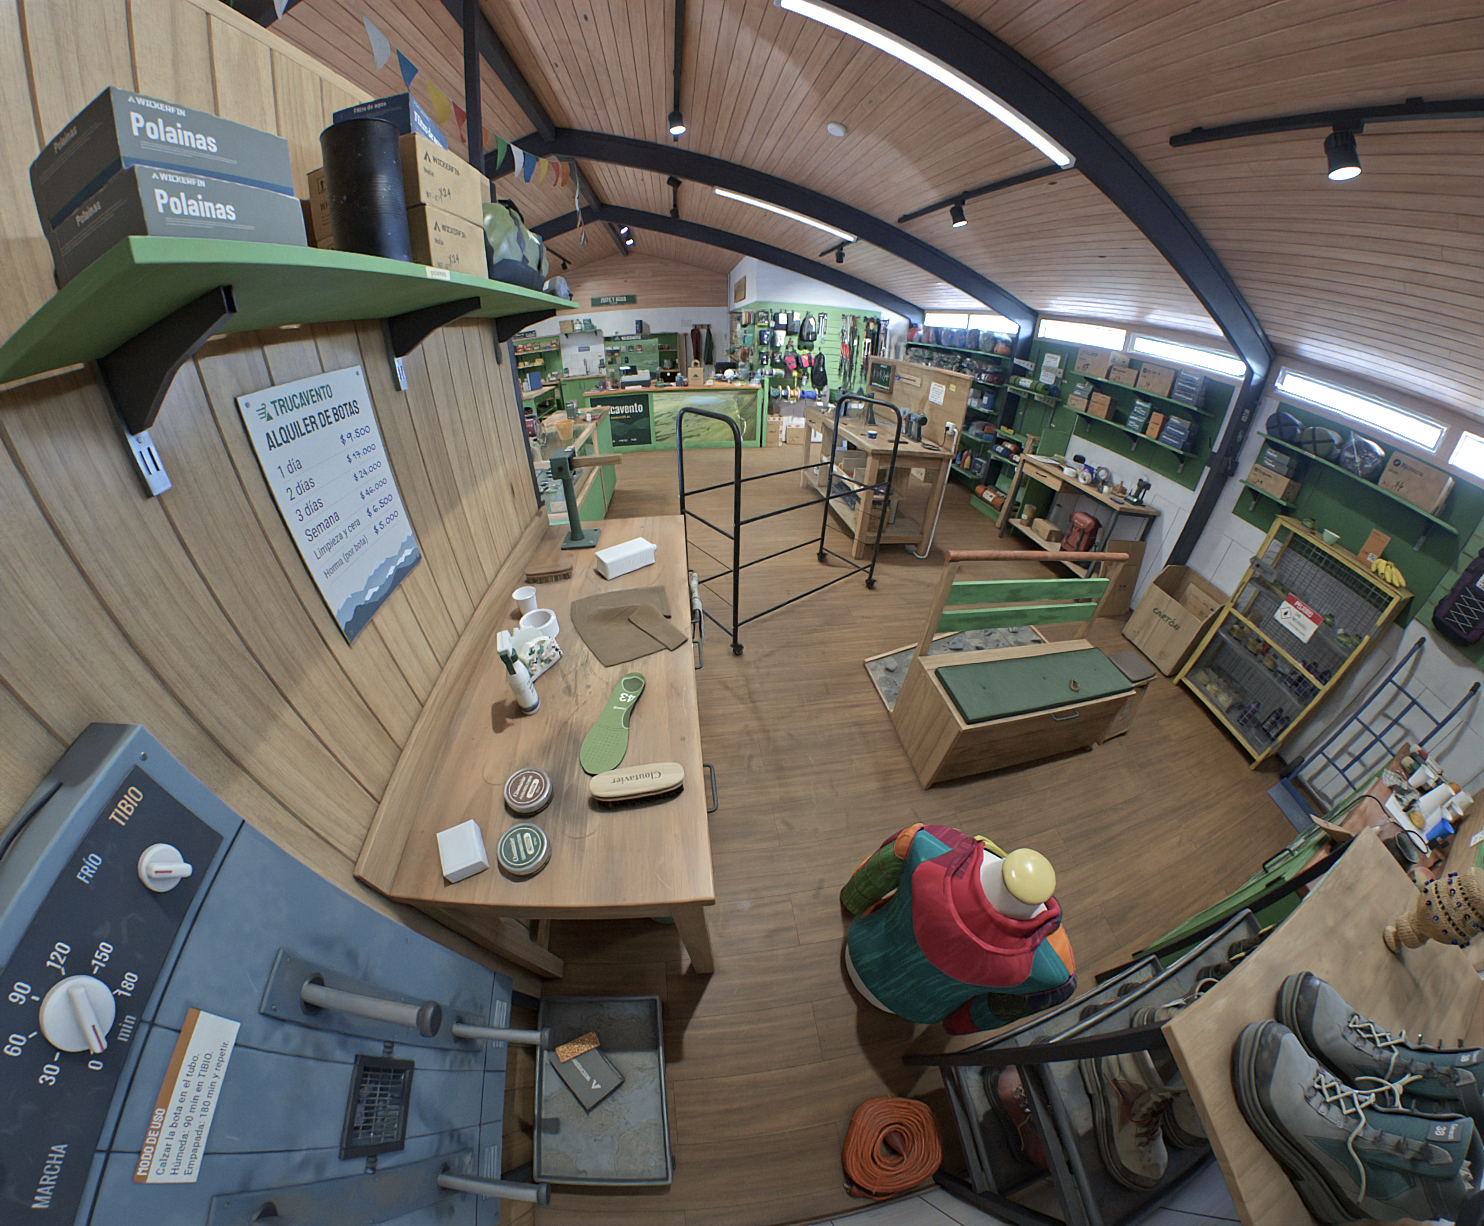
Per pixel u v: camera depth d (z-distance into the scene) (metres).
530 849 0.630
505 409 1.255
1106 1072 0.391
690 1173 0.682
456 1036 0.483
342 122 0.206
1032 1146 0.469
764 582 3.008
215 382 0.285
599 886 0.619
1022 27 0.517
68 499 0.140
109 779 0.140
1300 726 1.410
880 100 1.192
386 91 0.954
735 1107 0.836
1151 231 1.002
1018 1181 0.456
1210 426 1.865
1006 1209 0.370
